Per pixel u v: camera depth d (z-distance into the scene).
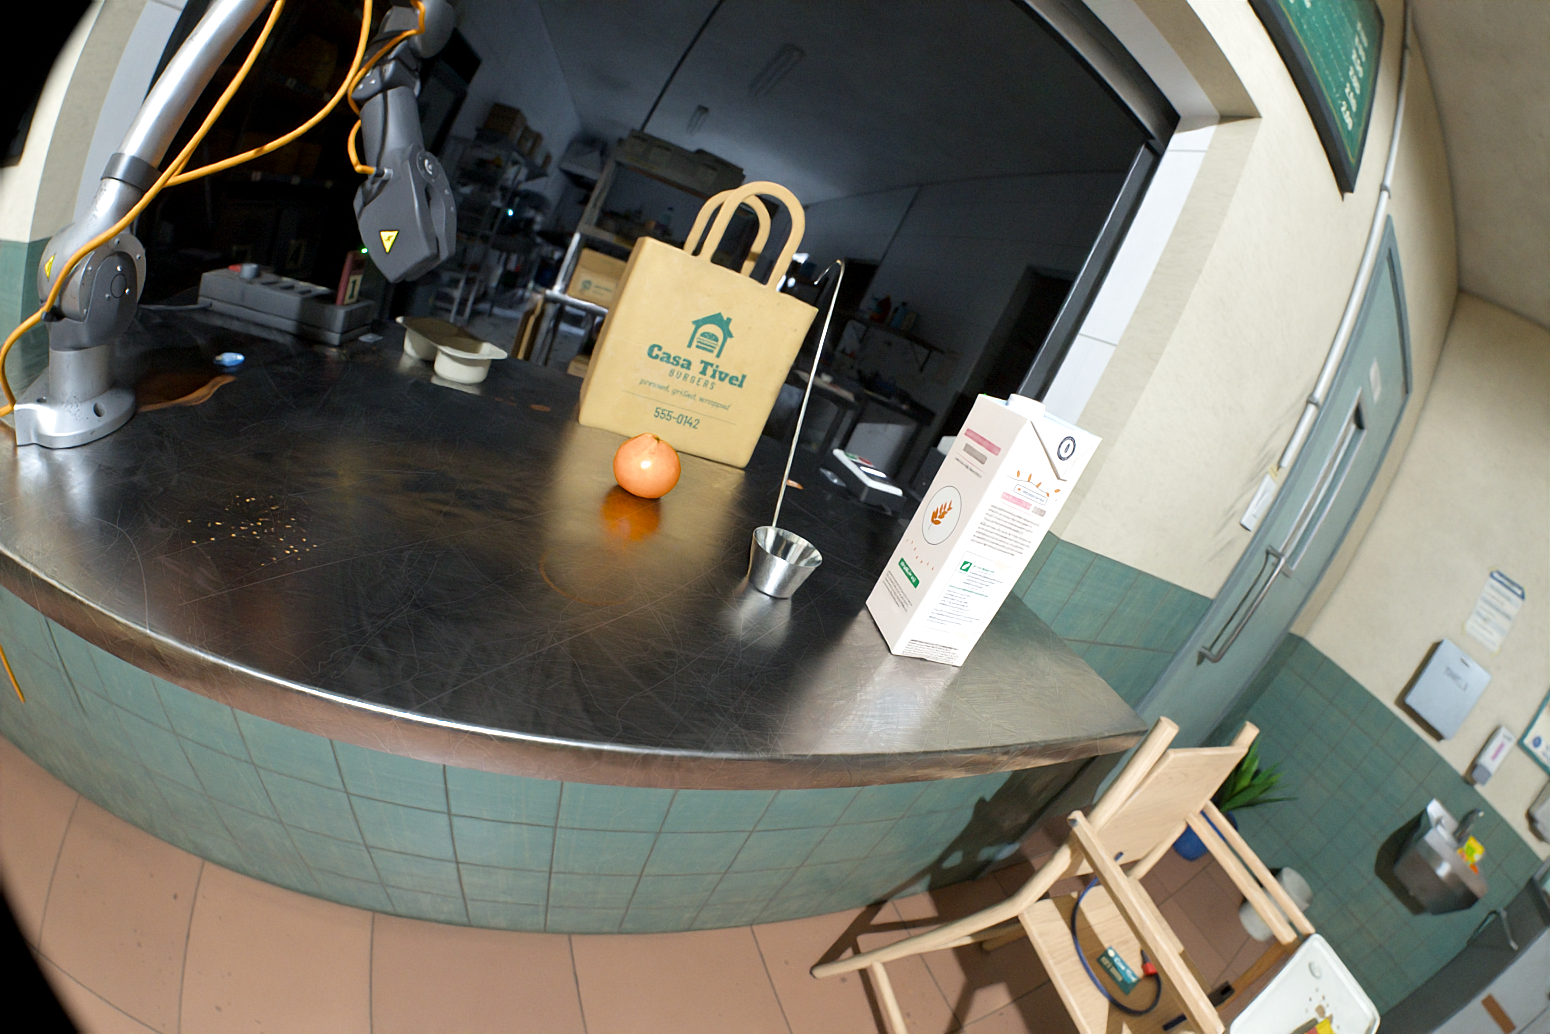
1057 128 2.445
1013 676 0.455
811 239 6.896
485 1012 0.492
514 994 0.556
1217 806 1.799
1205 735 1.652
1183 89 0.490
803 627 0.376
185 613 0.100
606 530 0.363
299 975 0.304
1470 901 0.612
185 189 0.230
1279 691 1.832
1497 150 0.485
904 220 4.718
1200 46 0.385
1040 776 1.060
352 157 0.248
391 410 0.340
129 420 0.113
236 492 0.166
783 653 0.335
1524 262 0.709
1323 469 0.993
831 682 0.330
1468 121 0.513
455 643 0.203
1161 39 0.415
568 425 0.502
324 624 0.159
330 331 0.429
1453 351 1.266
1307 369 0.750
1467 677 1.037
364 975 0.400
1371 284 0.729
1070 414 0.676
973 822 1.049
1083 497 0.633
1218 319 0.580
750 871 0.799
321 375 0.316
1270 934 1.297
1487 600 1.073
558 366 4.021
